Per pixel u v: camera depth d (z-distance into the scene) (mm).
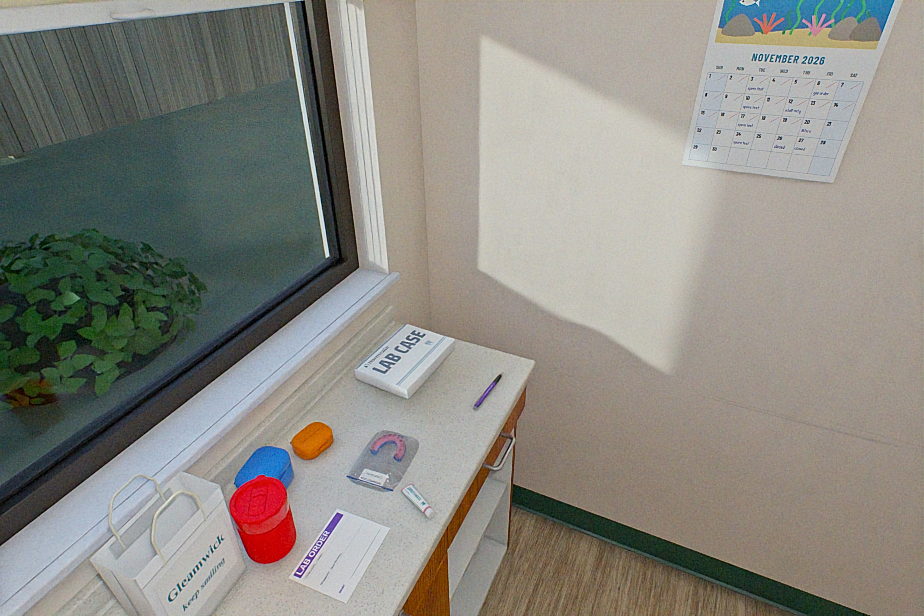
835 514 1466
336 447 1113
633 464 1684
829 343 1249
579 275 1436
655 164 1215
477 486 1186
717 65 1064
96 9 710
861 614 1592
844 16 950
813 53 993
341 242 1390
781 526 1561
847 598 1589
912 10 920
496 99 1296
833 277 1176
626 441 1650
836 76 995
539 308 1543
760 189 1151
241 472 984
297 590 867
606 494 1799
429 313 1724
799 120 1052
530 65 1224
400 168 1369
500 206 1434
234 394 1053
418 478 1046
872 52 958
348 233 1386
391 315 1463
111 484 879
